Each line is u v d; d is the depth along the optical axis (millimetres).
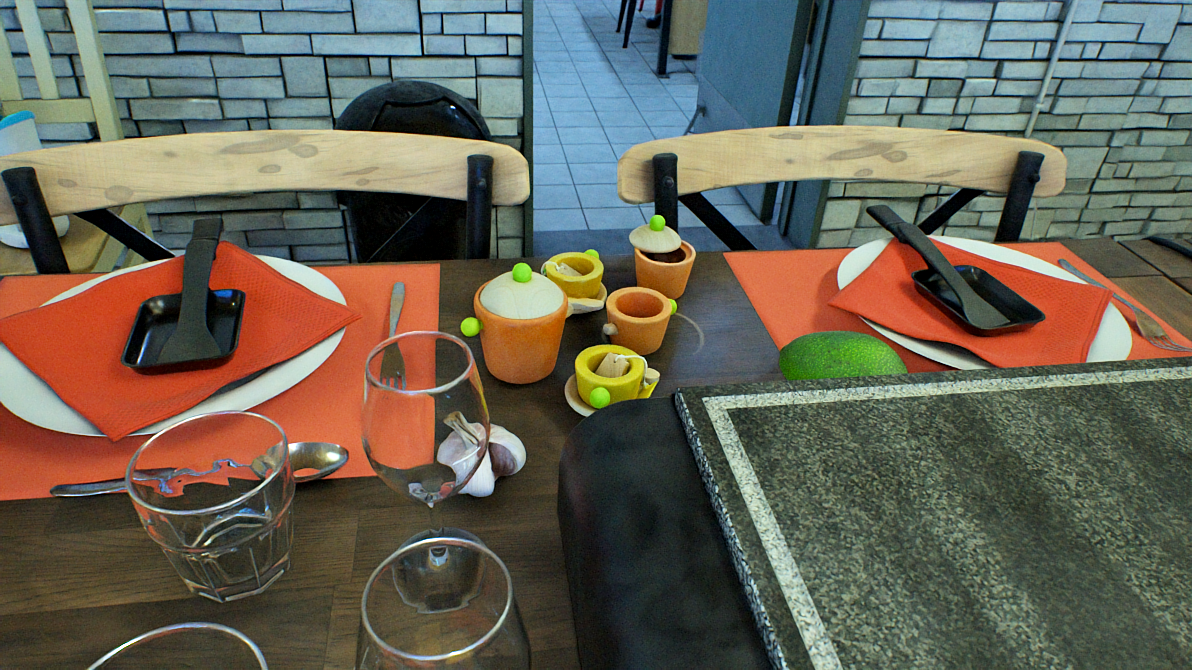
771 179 923
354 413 606
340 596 470
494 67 2010
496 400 627
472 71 1997
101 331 656
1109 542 379
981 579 357
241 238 2158
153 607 457
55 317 651
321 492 538
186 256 710
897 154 937
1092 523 389
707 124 3175
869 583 352
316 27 1888
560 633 456
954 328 726
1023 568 363
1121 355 681
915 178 942
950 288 785
